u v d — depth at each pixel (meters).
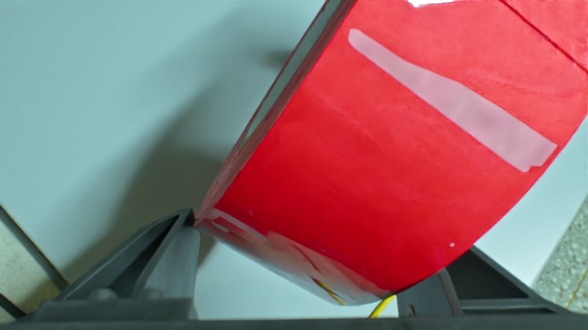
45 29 0.318
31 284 0.258
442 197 0.075
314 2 0.349
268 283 0.248
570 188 0.290
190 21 0.331
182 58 0.315
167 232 0.115
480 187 0.074
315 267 0.095
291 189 0.078
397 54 0.066
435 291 0.086
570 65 0.071
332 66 0.066
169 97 0.300
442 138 0.071
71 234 0.253
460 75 0.068
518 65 0.069
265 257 0.102
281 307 0.243
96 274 0.097
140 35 0.322
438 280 0.084
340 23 0.065
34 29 0.318
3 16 0.321
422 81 0.068
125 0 0.336
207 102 0.300
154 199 0.266
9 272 0.260
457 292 0.112
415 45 0.066
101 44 0.316
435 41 0.066
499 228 0.273
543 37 0.069
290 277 0.109
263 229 0.089
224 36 0.327
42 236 0.251
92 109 0.291
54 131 0.282
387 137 0.071
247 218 0.088
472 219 0.077
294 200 0.080
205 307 0.240
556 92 0.071
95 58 0.310
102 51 0.313
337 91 0.068
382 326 0.052
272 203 0.082
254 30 0.332
